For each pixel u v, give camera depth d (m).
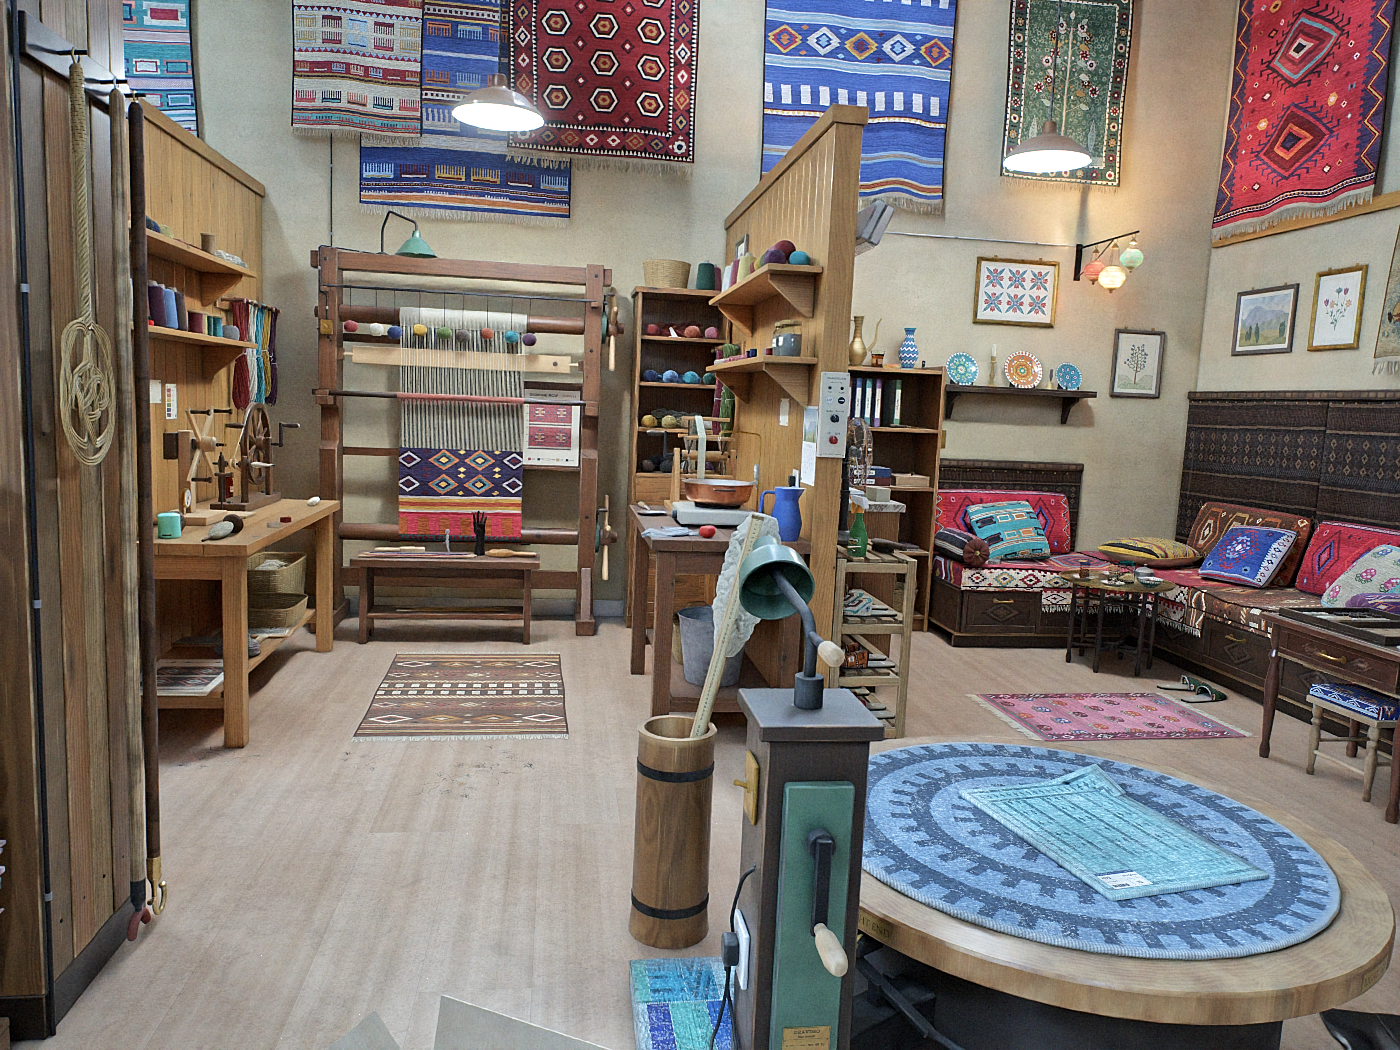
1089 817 1.961
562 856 2.740
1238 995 1.414
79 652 1.981
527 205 5.420
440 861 2.679
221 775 3.196
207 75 5.137
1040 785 2.120
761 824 1.408
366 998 2.063
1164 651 5.312
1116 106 5.792
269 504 4.449
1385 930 1.611
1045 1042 1.594
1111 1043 1.571
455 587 5.418
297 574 5.121
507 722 3.822
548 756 3.496
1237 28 5.806
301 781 3.177
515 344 5.358
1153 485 6.198
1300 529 5.117
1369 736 3.399
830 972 1.278
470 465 5.275
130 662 2.106
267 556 5.333
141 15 5.004
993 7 5.676
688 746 2.252
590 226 5.509
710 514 3.839
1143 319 6.049
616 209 5.518
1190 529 6.105
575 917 2.422
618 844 2.829
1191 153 5.958
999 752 2.348
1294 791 3.483
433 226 5.390
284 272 5.311
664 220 5.563
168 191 4.009
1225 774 3.622
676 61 5.415
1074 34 5.713
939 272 5.828
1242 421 5.667
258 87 5.178
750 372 4.808
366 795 3.091
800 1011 1.417
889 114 5.612
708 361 5.679
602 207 5.505
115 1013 1.977
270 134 5.215
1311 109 5.192
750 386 4.799
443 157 5.326
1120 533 6.208
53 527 1.869
